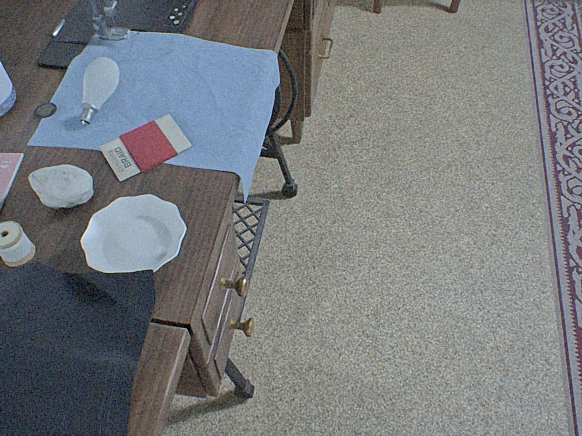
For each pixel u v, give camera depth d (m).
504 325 1.344
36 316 0.497
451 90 1.839
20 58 0.751
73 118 0.680
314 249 1.480
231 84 0.713
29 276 0.525
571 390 1.244
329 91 1.844
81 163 0.638
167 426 1.216
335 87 1.855
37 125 0.675
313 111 1.789
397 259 1.458
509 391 1.250
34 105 0.696
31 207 0.601
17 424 0.438
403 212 1.548
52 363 0.458
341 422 1.216
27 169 0.633
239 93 0.702
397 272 1.435
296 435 1.201
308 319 1.361
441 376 1.273
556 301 1.377
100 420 0.461
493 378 1.268
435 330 1.339
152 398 0.478
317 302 1.388
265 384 1.268
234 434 1.204
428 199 1.573
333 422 1.216
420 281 1.419
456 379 1.268
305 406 1.237
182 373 0.661
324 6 1.554
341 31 2.034
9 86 0.679
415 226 1.519
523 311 1.365
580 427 1.197
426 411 1.227
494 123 1.746
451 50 1.961
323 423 1.215
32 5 0.823
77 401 0.460
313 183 1.614
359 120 1.762
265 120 0.715
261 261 1.461
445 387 1.258
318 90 1.848
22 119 0.681
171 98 0.699
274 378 1.276
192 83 0.715
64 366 0.459
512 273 1.429
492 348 1.311
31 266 0.536
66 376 0.458
